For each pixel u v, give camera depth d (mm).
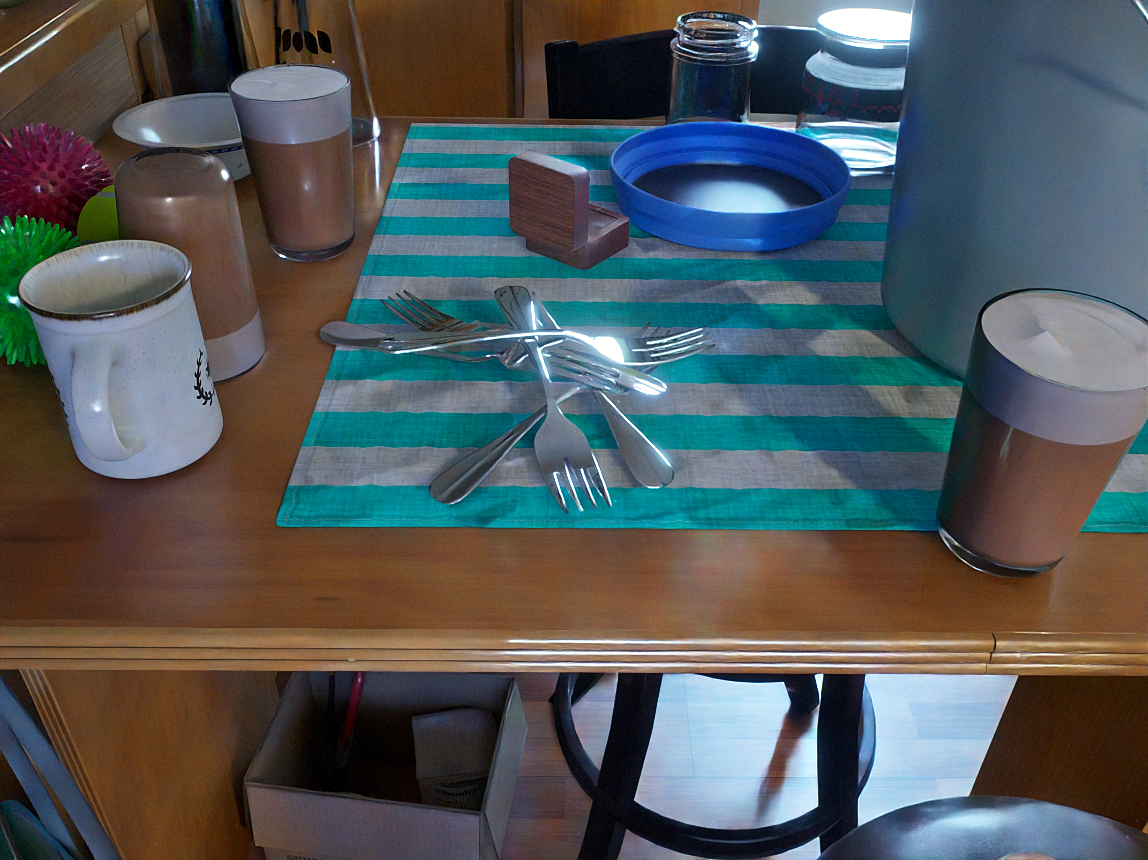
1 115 687
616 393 574
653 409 569
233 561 468
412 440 542
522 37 1667
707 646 436
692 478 520
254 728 1349
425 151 869
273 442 540
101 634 431
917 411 572
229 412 561
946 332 581
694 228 713
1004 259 531
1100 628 444
